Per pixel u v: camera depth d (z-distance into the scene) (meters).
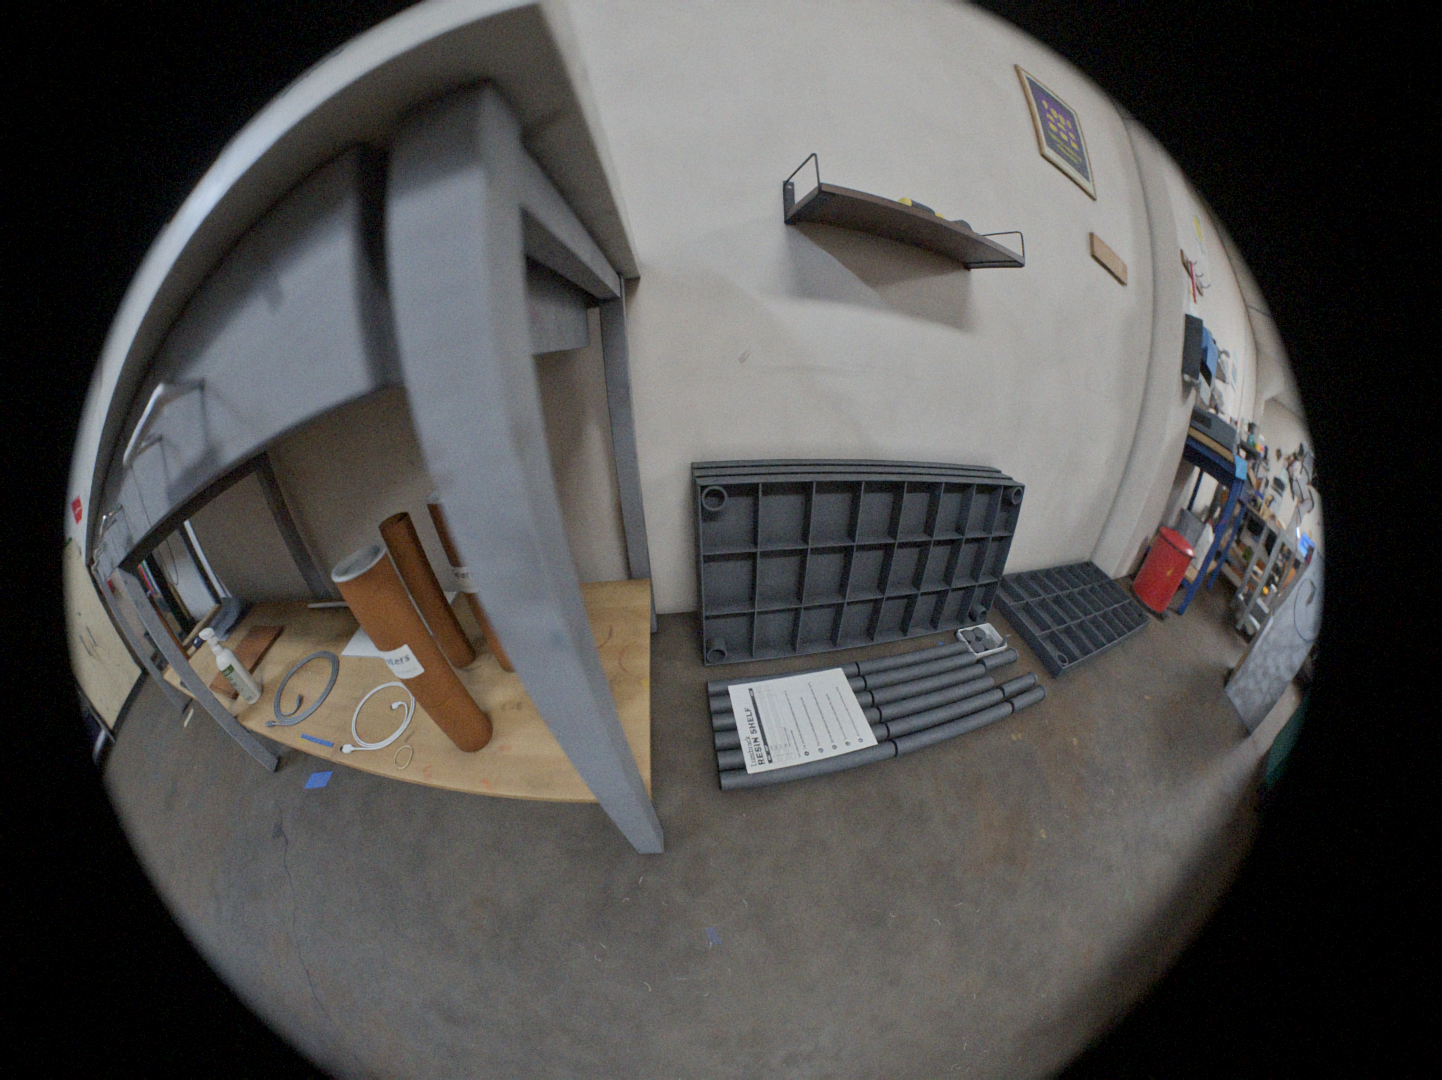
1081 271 0.453
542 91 0.056
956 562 0.830
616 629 0.735
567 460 0.783
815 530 0.798
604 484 0.826
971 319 0.618
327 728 0.466
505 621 0.183
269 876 0.233
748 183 0.463
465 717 0.460
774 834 0.548
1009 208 0.405
